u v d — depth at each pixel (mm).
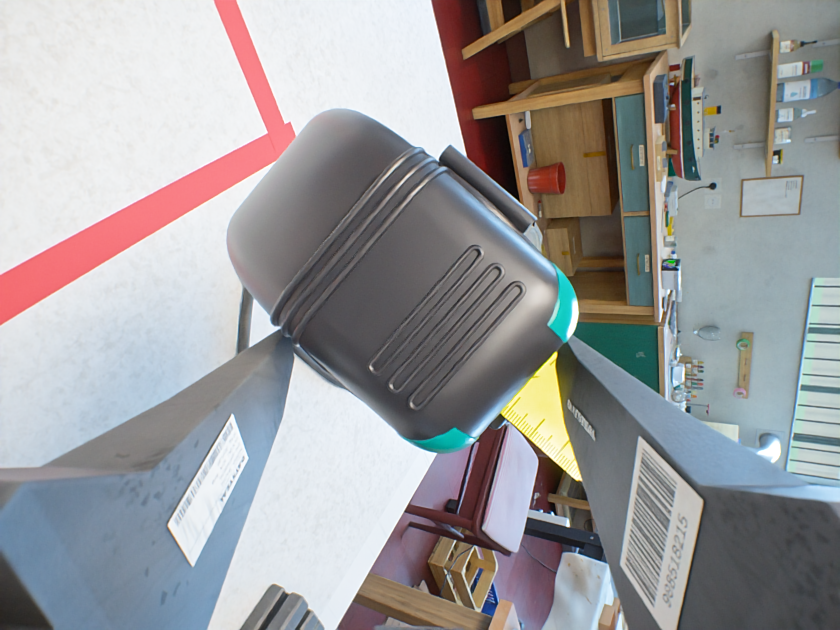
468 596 2321
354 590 442
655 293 2530
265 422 111
